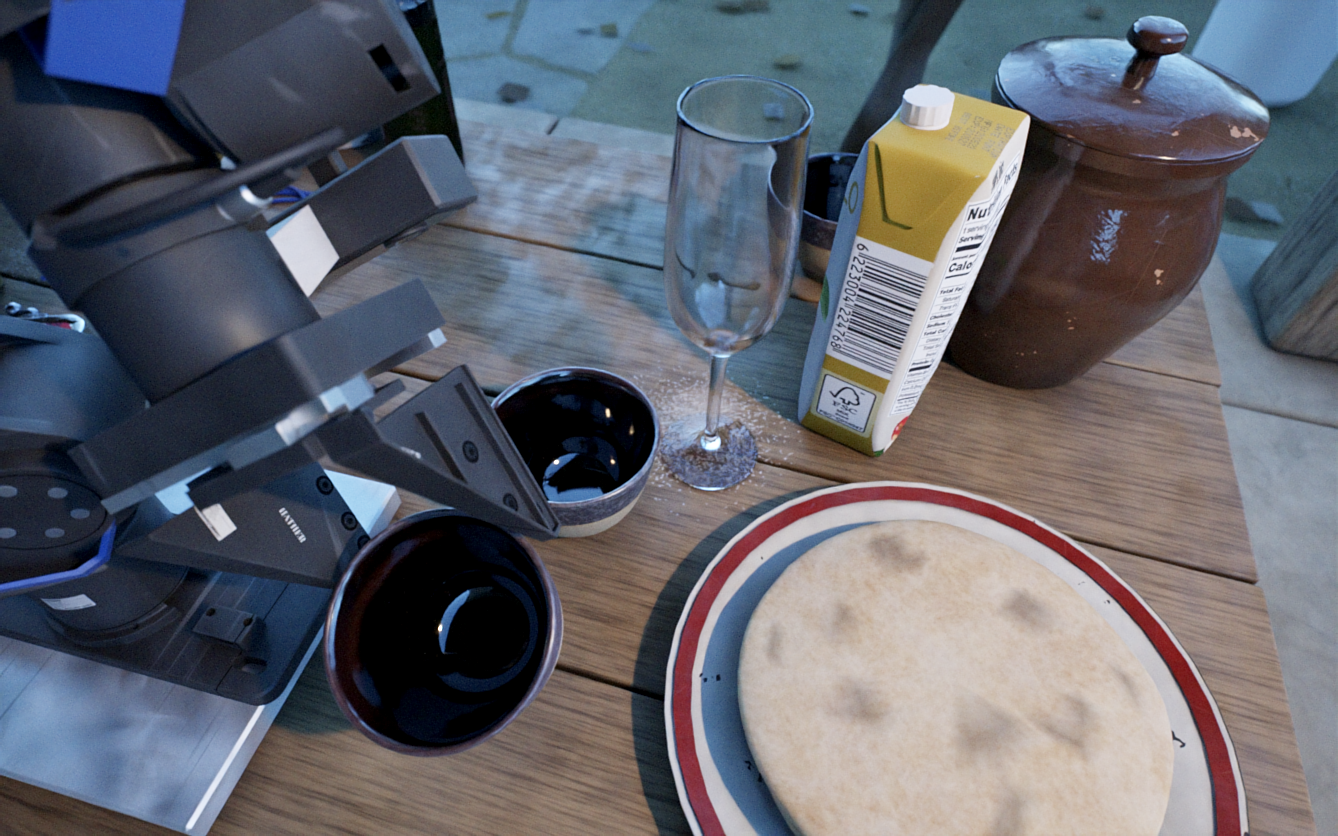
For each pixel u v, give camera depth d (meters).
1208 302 0.797
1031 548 0.396
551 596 0.275
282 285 0.232
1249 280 0.822
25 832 0.319
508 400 0.393
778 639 0.337
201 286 0.214
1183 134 0.356
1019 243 0.402
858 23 2.682
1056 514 0.431
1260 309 0.776
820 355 0.411
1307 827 0.330
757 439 0.461
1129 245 0.384
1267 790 0.339
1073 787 0.294
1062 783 0.295
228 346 0.217
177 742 0.327
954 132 0.326
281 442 0.206
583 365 0.498
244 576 0.367
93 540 0.287
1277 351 0.752
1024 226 0.398
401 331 0.240
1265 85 2.241
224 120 0.203
